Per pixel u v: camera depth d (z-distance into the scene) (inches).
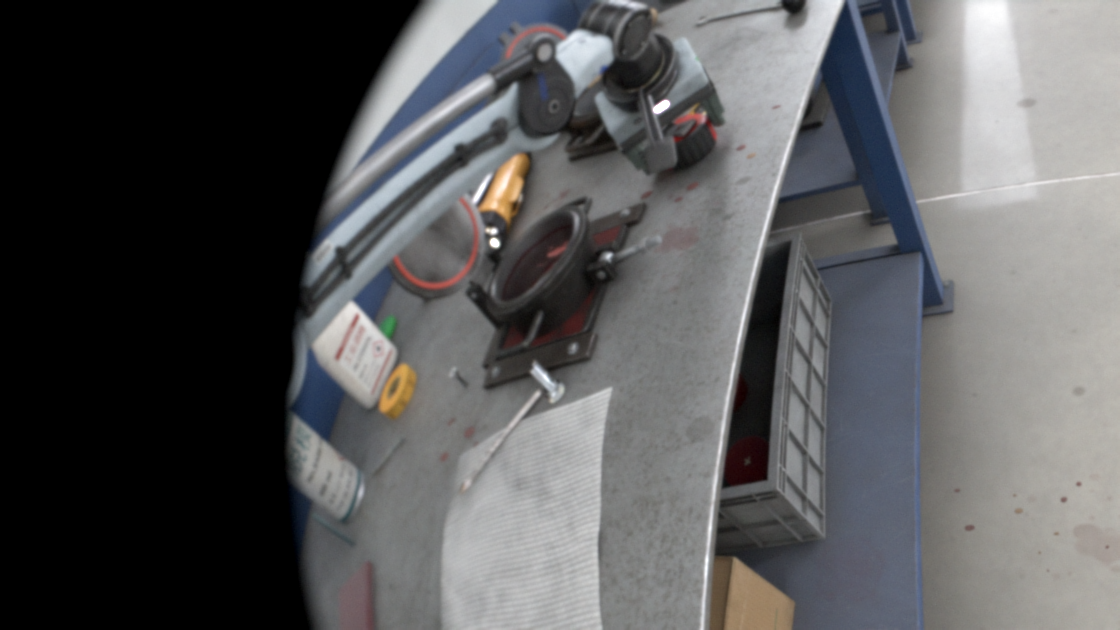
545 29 22.27
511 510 16.13
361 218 8.28
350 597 14.54
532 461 16.94
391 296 23.90
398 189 9.12
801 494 40.02
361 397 18.66
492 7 29.97
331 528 14.79
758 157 22.55
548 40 10.92
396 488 17.22
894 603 40.34
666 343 18.50
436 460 17.57
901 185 48.05
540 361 18.62
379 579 15.33
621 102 16.84
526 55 10.40
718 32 29.84
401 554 15.77
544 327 18.86
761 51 27.38
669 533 15.43
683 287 19.59
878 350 49.54
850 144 57.67
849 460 45.33
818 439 45.20
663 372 17.96
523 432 17.51
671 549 15.21
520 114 11.56
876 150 44.94
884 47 74.85
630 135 18.79
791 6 28.39
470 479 16.54
